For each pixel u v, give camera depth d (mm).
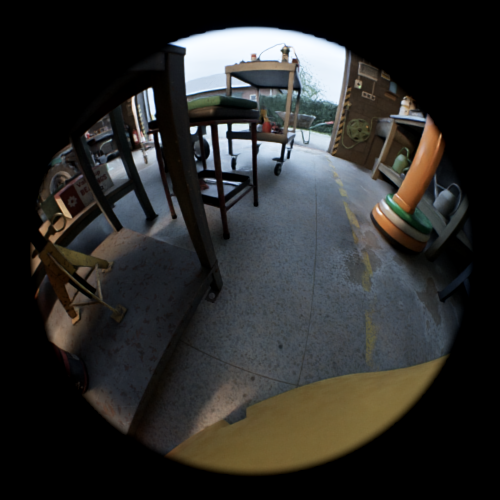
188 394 247
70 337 169
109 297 264
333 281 470
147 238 400
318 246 581
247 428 136
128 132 2453
